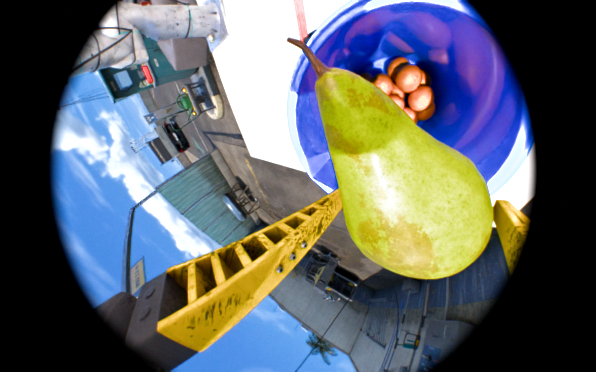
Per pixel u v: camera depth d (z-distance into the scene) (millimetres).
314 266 3500
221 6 317
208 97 2106
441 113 176
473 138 95
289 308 3433
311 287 3893
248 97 571
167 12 227
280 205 3426
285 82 416
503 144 54
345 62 170
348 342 2345
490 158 69
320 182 230
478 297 491
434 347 475
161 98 6354
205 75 1762
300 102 167
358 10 67
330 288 3352
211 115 2470
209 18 334
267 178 2892
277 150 684
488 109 67
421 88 169
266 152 762
